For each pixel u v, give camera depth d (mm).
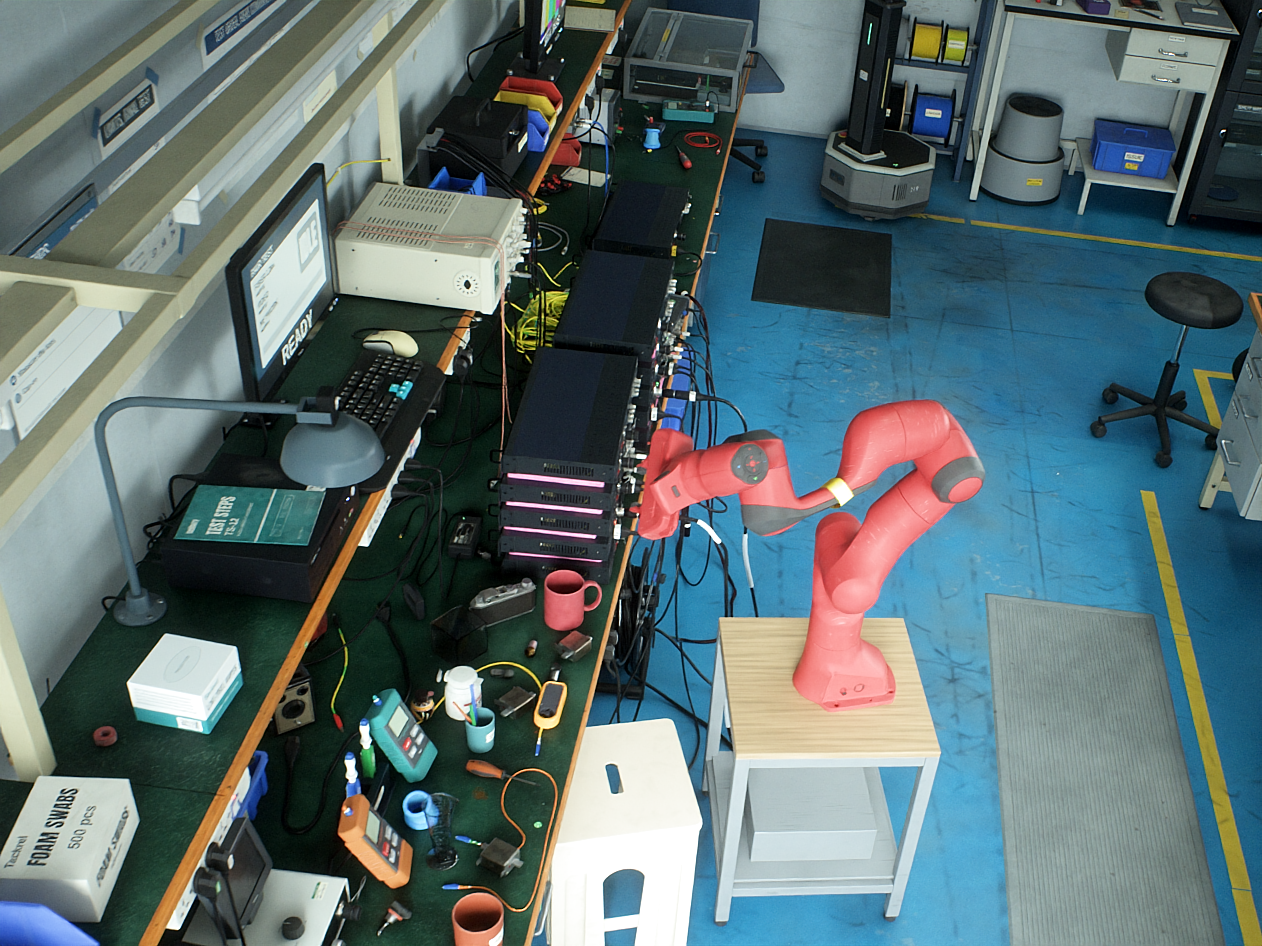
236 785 2011
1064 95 6709
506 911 2331
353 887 2337
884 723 2951
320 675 2714
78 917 1786
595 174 4646
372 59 2020
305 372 2841
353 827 2241
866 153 6099
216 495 2355
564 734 2657
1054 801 3604
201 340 2578
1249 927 3353
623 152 4811
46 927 1682
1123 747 3784
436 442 3360
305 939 2153
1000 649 4050
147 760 2010
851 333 5423
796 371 5159
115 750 2019
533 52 4044
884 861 3205
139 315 1414
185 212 1762
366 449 2051
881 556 2732
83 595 2251
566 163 4677
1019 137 6410
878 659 2990
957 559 4368
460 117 3594
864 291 5698
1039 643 4088
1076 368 5387
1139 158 6443
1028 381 5272
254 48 2385
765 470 2344
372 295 3088
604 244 4165
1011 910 3316
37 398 1825
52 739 2023
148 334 1397
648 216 4305
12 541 2018
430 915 2310
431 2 2238
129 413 2330
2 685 1842
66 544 2175
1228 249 6387
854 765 2901
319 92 3016
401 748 2475
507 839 2448
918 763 2919
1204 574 4437
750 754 2844
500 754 2601
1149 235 6420
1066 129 6810
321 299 2701
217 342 2651
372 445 2063
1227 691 4011
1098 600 4279
